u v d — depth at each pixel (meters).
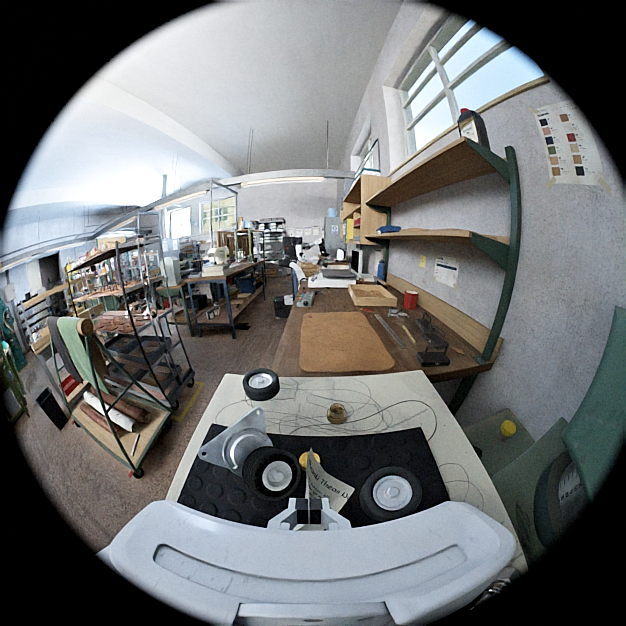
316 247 6.298
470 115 0.229
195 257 5.692
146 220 5.292
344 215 2.580
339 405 0.258
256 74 0.893
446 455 0.170
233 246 3.439
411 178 0.668
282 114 1.981
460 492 0.112
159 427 0.818
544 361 0.271
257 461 0.132
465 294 0.690
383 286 1.376
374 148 1.598
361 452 0.195
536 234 0.277
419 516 0.055
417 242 1.101
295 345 0.643
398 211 1.328
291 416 0.258
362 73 0.952
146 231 5.192
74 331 0.356
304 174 2.713
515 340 0.406
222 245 2.965
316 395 0.303
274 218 5.558
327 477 0.163
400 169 1.141
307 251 6.343
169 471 0.649
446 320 0.796
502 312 0.425
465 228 0.632
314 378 0.345
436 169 0.504
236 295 3.355
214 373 1.688
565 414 0.142
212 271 2.067
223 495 0.124
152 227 5.470
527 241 0.322
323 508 0.084
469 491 0.108
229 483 0.141
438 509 0.056
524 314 0.370
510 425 0.268
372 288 1.327
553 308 0.250
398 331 0.743
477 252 0.584
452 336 0.687
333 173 2.718
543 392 0.251
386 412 0.262
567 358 0.185
